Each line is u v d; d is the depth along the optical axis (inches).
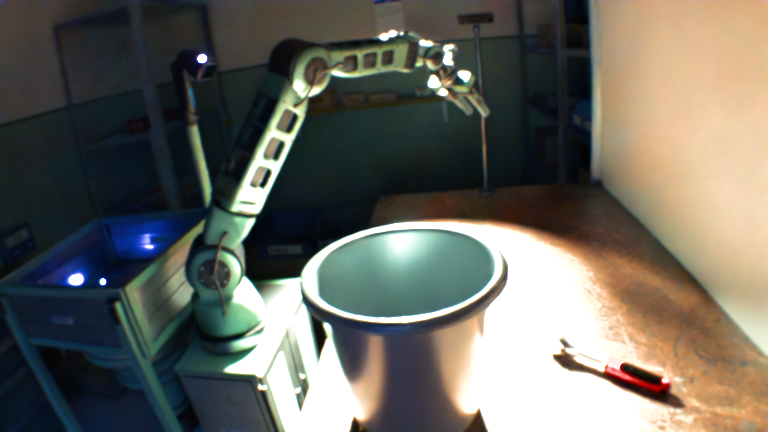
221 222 33.94
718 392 22.54
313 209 135.01
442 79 45.29
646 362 26.96
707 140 31.68
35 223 82.85
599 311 33.66
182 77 42.25
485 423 25.09
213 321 35.32
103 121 107.82
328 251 26.51
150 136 95.02
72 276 44.57
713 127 30.49
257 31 117.94
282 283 47.62
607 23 50.85
